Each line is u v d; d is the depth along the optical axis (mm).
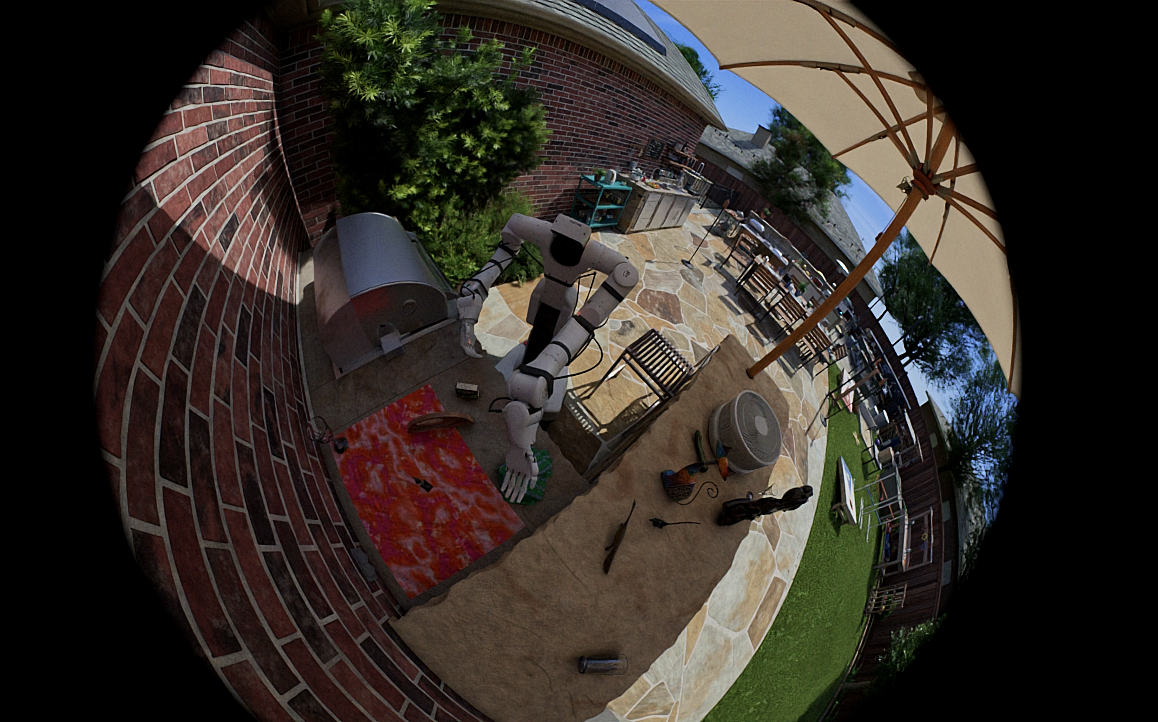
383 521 654
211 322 243
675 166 4405
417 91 827
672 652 1083
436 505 743
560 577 589
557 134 2508
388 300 840
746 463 799
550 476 899
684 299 3535
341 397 834
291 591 185
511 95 1499
